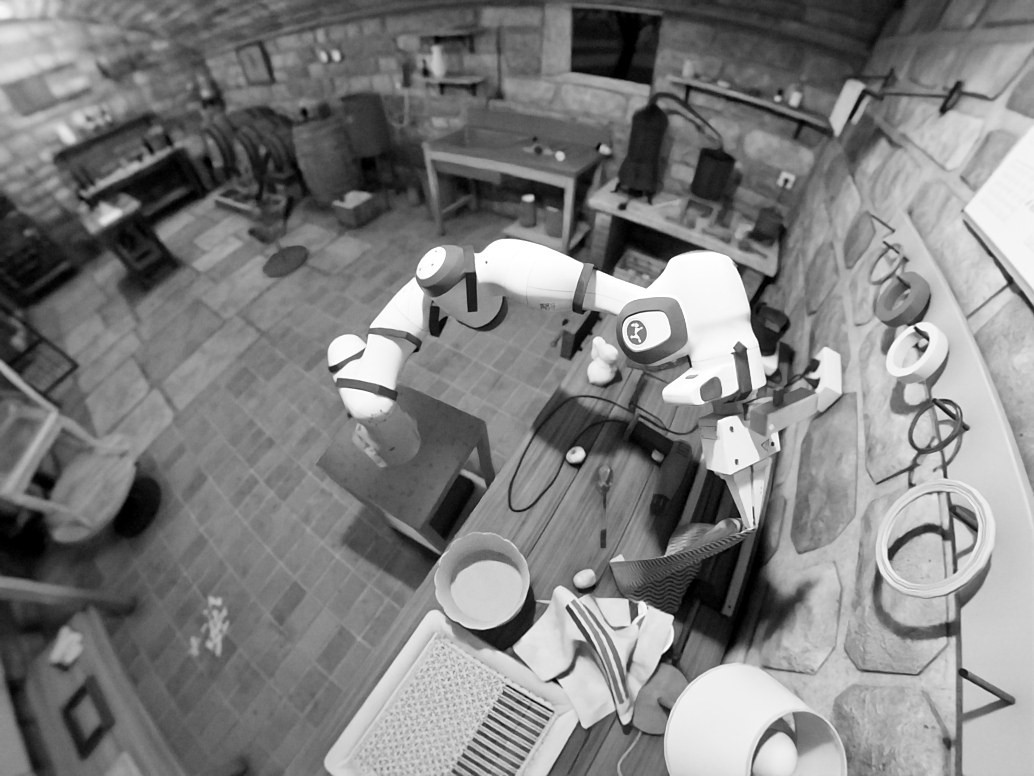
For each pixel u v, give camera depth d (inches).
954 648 9.31
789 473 34.18
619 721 22.65
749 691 12.38
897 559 14.40
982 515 9.10
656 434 36.34
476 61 88.04
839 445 25.97
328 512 65.75
